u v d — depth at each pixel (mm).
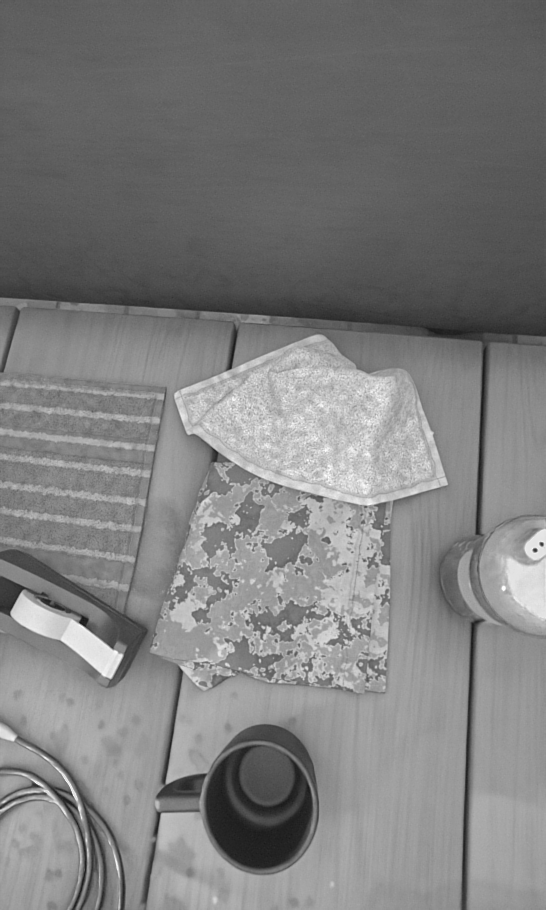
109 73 291
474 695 436
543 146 298
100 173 367
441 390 500
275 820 412
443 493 476
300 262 435
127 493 503
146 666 467
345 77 274
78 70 292
